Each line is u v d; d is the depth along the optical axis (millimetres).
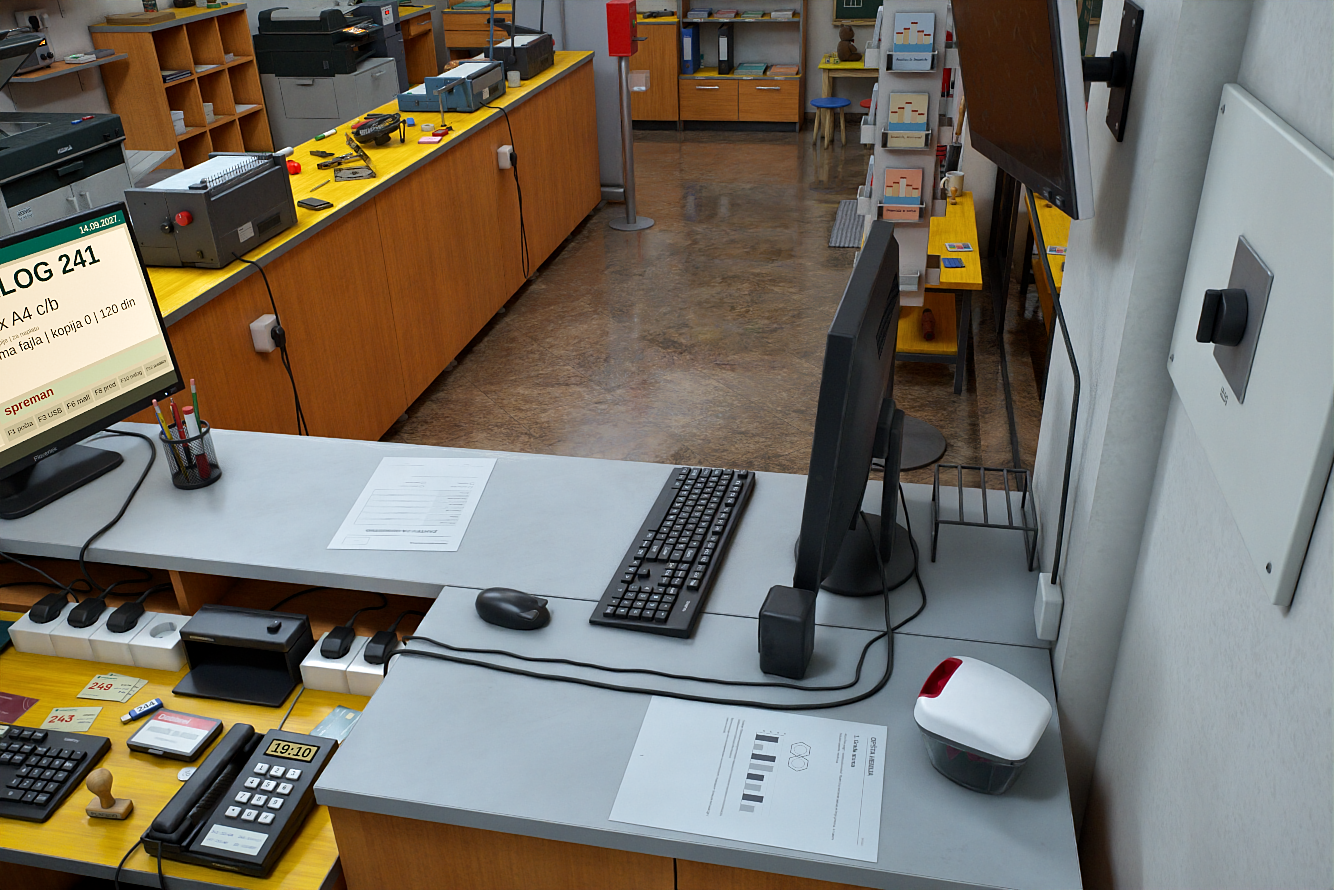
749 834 1206
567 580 1639
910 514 1771
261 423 3118
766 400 4180
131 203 2903
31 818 1447
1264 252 866
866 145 7663
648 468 1929
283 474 1951
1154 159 1070
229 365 2948
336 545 1741
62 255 1900
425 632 1540
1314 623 749
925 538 1709
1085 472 1316
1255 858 827
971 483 3594
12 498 1879
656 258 5676
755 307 5028
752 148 7688
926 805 1235
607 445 3902
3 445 1847
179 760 1543
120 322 2013
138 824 1442
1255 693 853
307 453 2017
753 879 1223
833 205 6413
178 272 2942
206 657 1730
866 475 1572
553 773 1296
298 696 1650
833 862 1170
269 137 6452
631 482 1888
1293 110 865
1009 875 1148
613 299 5174
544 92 5291
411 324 4032
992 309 4600
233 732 1505
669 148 7763
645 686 1426
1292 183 814
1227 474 918
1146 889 1131
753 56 8230
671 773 1289
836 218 6164
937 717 1220
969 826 1207
